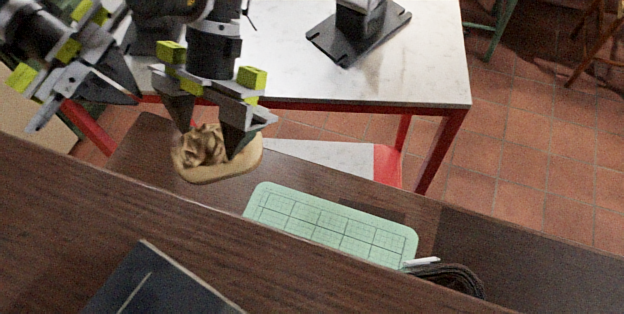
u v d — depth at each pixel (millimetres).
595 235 1534
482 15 2155
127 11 475
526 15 2141
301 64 808
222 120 448
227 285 181
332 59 809
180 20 396
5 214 204
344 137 1816
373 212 680
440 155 910
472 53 2024
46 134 1646
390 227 662
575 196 1618
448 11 861
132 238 195
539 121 1805
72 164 217
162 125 794
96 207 204
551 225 1564
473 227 658
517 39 2057
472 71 1967
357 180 711
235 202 702
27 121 1541
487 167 1704
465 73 774
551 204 1607
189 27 427
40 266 190
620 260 619
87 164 218
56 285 185
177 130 786
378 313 172
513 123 1806
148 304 157
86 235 197
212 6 392
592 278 607
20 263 191
